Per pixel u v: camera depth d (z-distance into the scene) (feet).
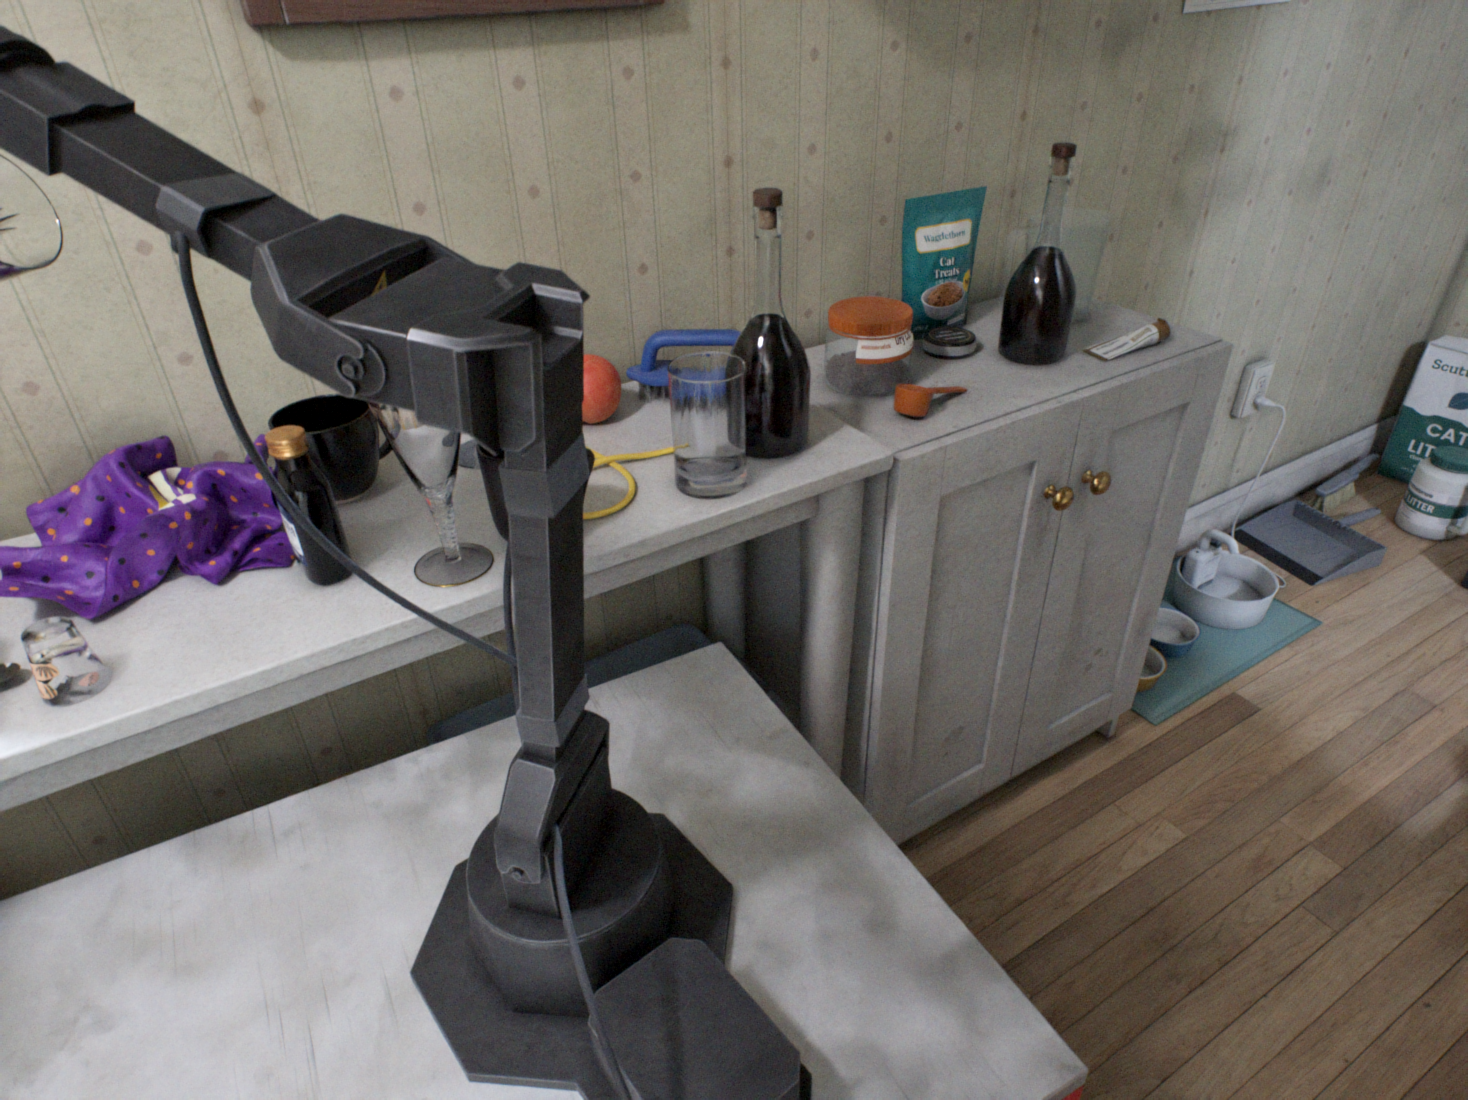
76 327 2.949
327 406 3.246
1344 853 5.105
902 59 4.117
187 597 2.769
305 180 3.099
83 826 3.696
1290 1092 4.087
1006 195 4.817
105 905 2.239
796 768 2.546
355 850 2.352
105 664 2.520
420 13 2.990
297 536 2.708
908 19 4.044
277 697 2.699
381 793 2.505
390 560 2.910
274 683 2.530
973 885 4.969
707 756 2.590
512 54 3.263
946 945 2.098
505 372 1.290
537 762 1.731
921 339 4.557
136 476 2.968
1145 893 4.912
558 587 1.538
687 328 4.143
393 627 2.647
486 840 2.030
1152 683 6.127
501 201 3.465
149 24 2.721
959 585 4.161
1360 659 6.420
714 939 2.088
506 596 1.857
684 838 2.321
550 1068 1.862
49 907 2.240
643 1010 1.801
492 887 1.930
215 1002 2.028
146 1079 1.899
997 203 4.808
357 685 4.064
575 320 1.382
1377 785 5.496
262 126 2.970
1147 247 5.626
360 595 2.758
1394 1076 4.139
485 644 1.795
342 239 1.367
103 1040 1.968
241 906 2.225
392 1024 1.976
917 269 4.355
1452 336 7.936
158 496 2.971
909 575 3.887
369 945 2.130
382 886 2.261
